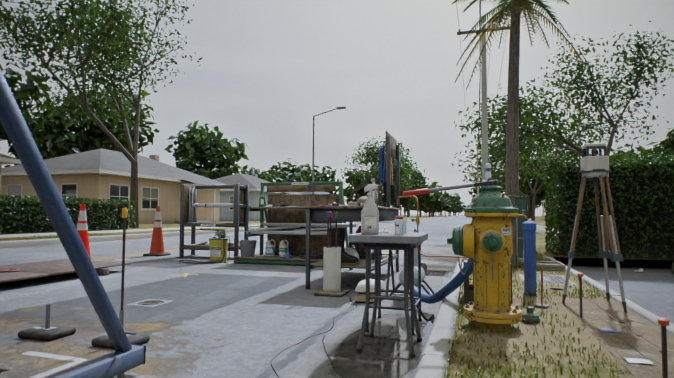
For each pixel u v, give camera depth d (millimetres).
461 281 3127
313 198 7216
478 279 2459
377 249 2540
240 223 7962
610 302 3196
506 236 2410
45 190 1579
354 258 4612
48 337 2671
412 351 2413
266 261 6809
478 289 2457
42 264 5713
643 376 1729
